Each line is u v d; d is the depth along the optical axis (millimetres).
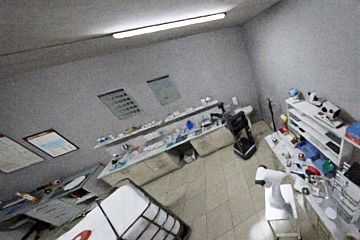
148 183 3276
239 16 1961
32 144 2508
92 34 1076
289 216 1467
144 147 2988
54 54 1432
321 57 1324
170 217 1935
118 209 1677
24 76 2156
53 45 1093
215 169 3201
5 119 2257
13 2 481
